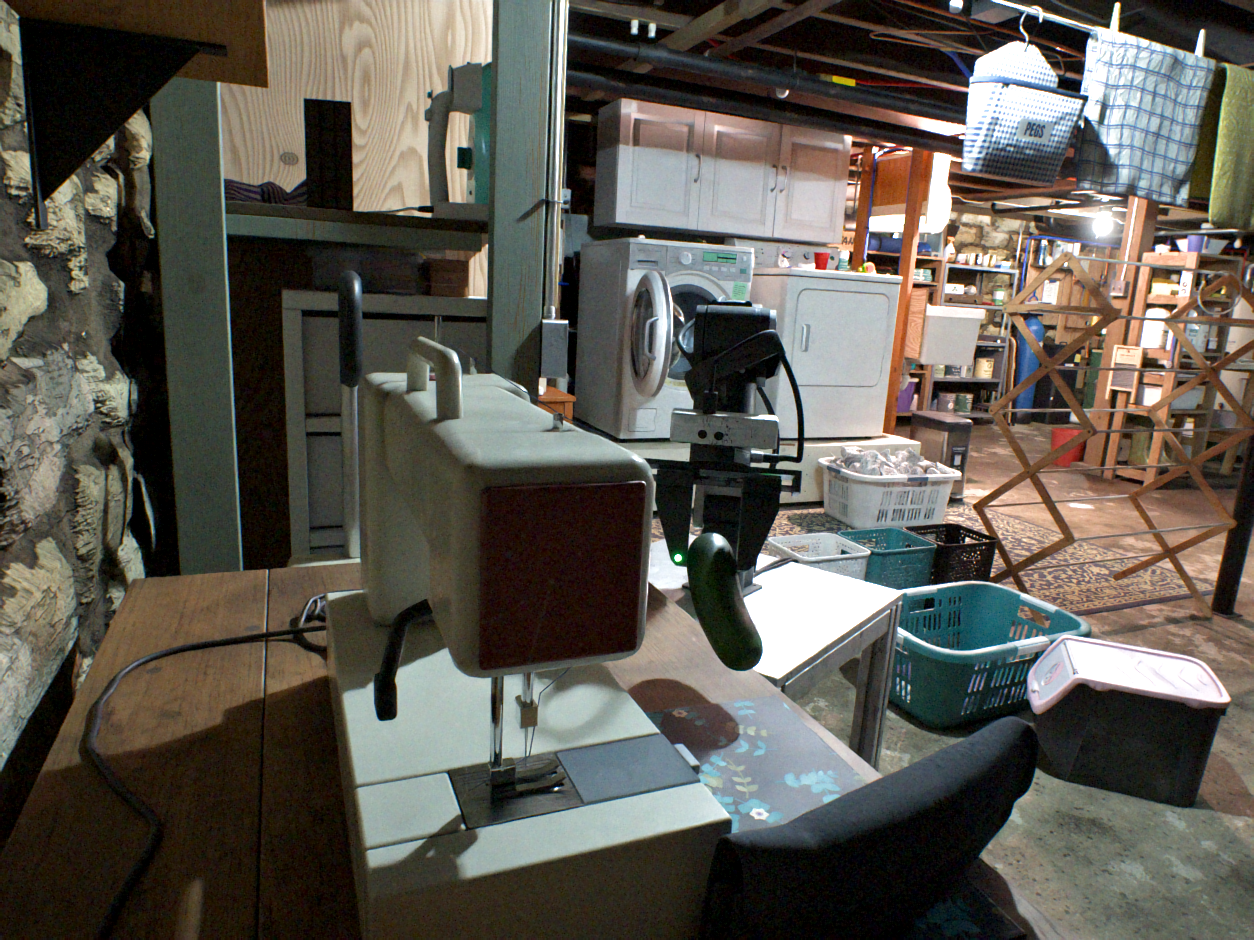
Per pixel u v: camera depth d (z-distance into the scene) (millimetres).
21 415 692
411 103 1618
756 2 2443
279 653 729
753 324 745
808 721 664
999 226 8147
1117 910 1510
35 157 603
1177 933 1458
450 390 444
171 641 738
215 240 1191
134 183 1343
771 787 565
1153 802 1862
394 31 1577
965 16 2663
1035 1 2536
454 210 1397
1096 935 1446
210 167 1168
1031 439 7327
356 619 630
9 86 687
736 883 400
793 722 655
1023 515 4509
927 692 2116
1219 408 8598
